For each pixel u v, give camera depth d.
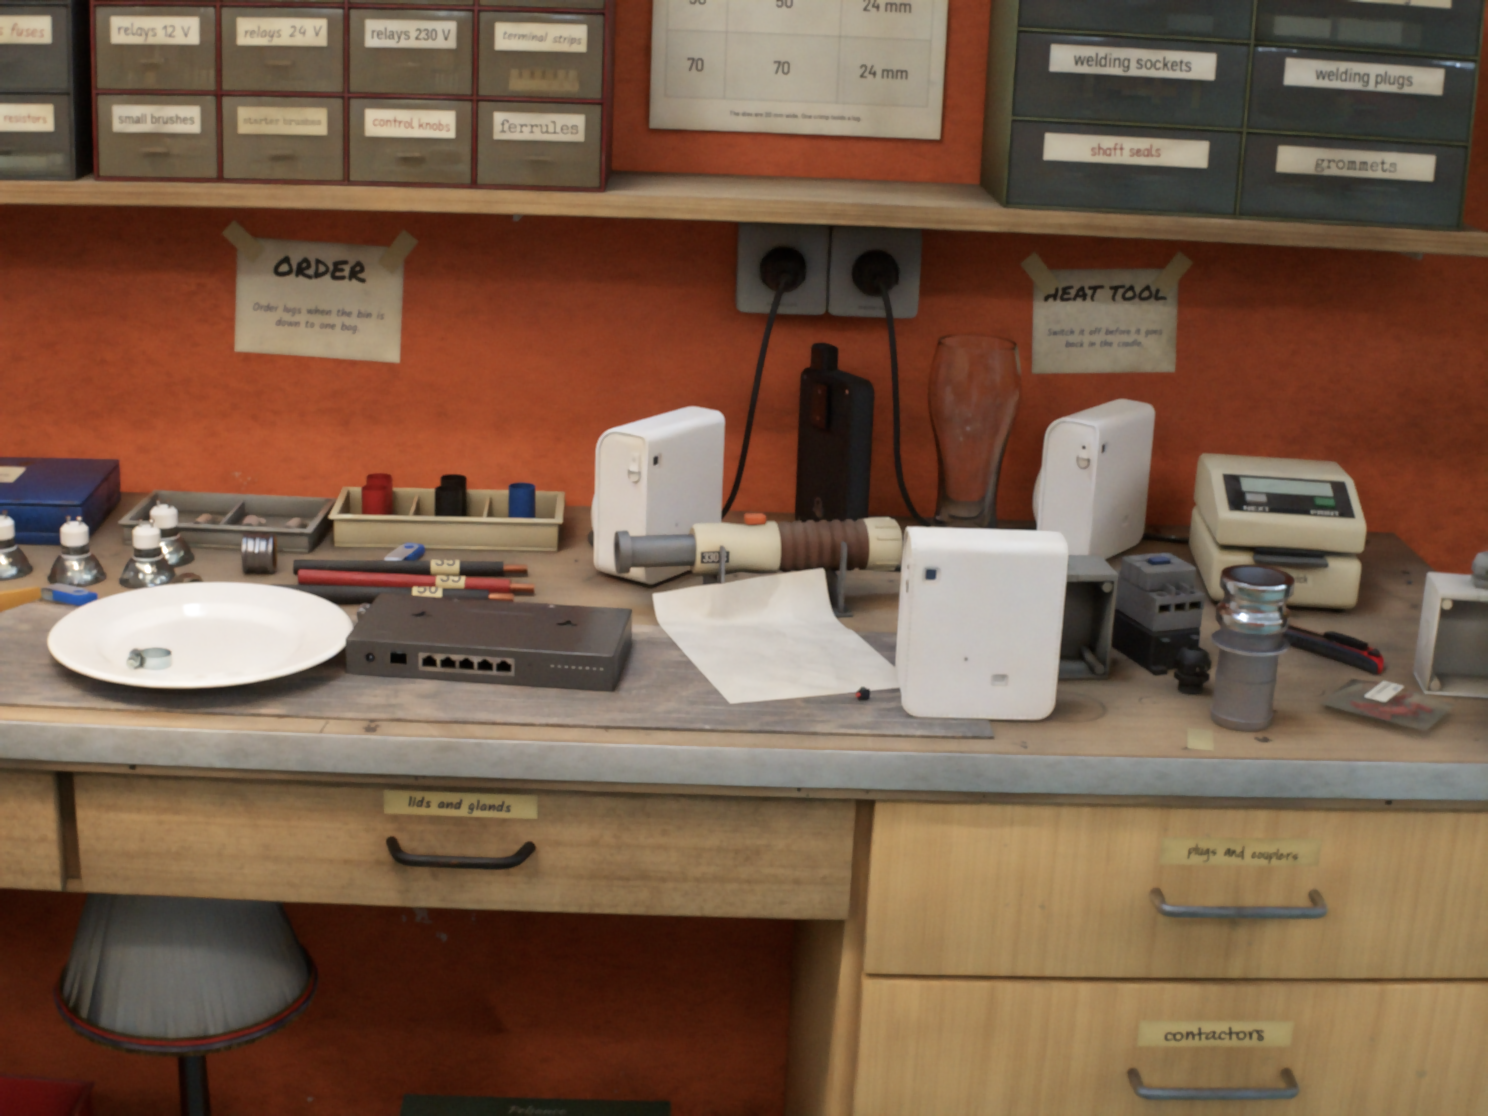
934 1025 1.522
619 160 1.915
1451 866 1.492
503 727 1.454
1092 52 1.729
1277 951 1.509
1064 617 1.623
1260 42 1.728
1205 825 1.478
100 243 1.929
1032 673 1.488
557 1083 2.200
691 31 1.876
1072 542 1.865
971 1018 1.521
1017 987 1.514
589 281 1.948
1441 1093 1.550
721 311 1.959
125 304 1.946
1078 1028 1.525
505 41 1.719
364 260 1.938
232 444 1.988
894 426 1.867
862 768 1.445
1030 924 1.498
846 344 1.970
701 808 1.472
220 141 1.739
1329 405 1.995
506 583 1.726
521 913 2.139
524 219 1.930
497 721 1.458
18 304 1.944
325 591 1.685
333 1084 2.197
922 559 1.461
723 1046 2.189
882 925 1.496
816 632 1.661
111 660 1.515
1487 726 1.520
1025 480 2.012
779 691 1.534
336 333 1.957
